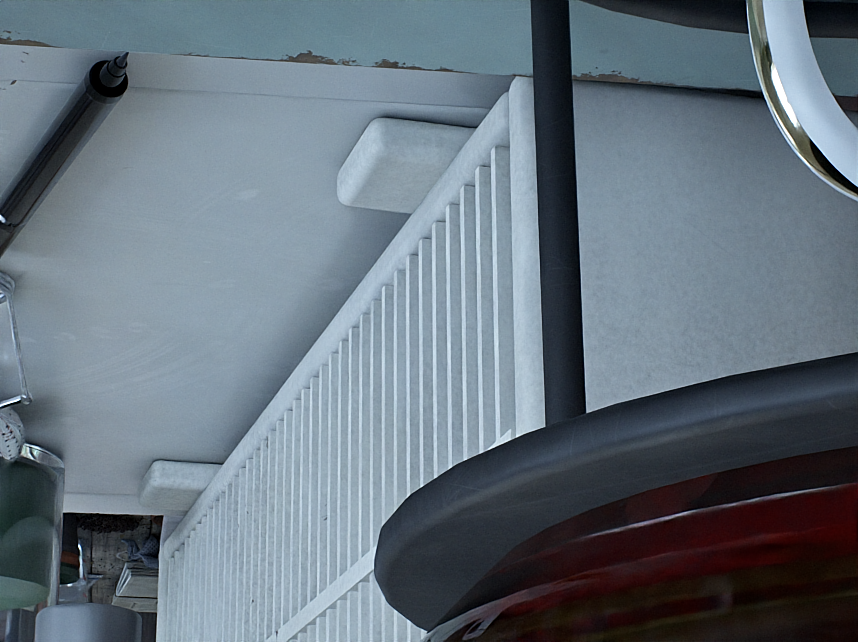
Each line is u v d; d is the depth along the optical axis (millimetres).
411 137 547
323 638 639
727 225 495
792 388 224
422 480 544
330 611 629
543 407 466
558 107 414
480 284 511
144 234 627
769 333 489
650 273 485
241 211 611
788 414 225
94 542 3529
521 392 470
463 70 481
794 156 507
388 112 548
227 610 787
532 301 475
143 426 813
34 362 739
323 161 577
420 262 566
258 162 578
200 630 832
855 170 331
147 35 464
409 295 574
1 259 645
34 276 659
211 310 690
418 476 557
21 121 552
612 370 474
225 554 794
